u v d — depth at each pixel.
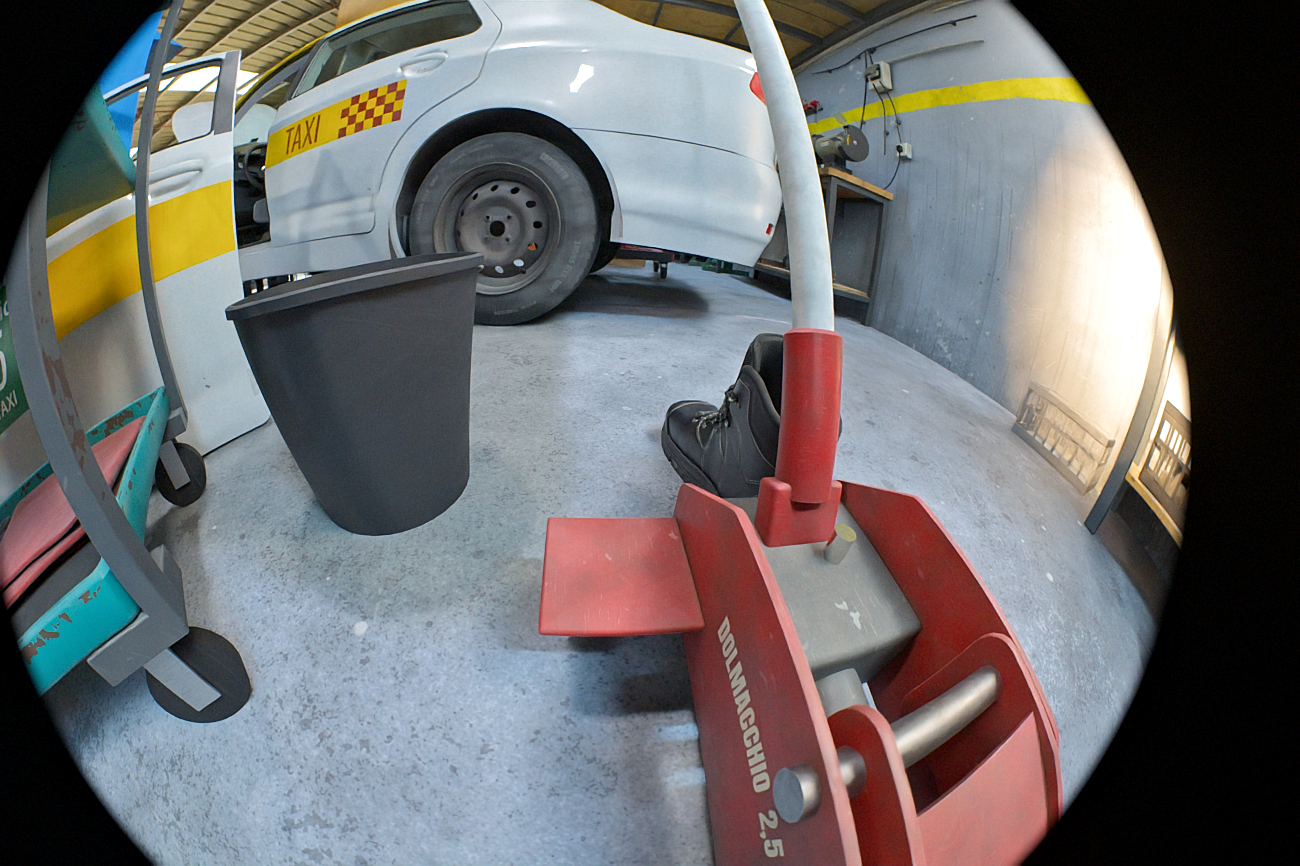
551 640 0.279
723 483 0.373
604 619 0.201
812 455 0.201
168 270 0.298
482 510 0.414
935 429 0.646
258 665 0.199
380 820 0.127
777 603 0.125
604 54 0.633
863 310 1.928
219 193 0.335
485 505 0.421
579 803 0.162
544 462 0.501
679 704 0.228
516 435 0.559
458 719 0.210
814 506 0.214
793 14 1.118
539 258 1.043
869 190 1.414
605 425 0.594
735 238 0.929
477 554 0.356
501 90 0.701
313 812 0.112
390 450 0.313
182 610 0.115
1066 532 0.278
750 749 0.114
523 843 0.134
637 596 0.215
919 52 0.600
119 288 0.215
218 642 0.151
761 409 0.285
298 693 0.192
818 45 1.340
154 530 0.279
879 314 1.771
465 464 0.432
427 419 0.330
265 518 0.357
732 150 0.757
